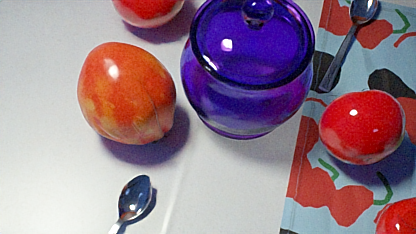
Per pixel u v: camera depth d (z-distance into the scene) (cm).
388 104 51.9
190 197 54.8
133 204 53.9
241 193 55.3
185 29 64.1
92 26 63.6
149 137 53.3
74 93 59.5
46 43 62.3
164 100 52.0
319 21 65.5
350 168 57.0
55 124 57.7
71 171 55.5
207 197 54.9
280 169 56.7
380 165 57.3
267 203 54.9
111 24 63.9
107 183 55.1
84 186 54.8
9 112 58.1
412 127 59.5
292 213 54.5
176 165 56.3
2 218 53.0
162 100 51.9
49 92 59.4
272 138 58.2
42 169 55.4
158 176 55.7
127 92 50.2
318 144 58.1
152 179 55.5
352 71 62.5
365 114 51.2
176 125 58.4
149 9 58.9
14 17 63.6
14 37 62.4
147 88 51.0
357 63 63.0
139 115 50.8
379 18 66.0
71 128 57.6
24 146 56.5
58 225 52.9
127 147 56.9
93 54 51.6
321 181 56.2
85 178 55.2
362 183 56.3
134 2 58.6
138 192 54.1
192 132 58.1
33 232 52.5
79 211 53.6
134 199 54.0
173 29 64.0
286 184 55.9
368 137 51.3
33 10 64.2
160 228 53.2
